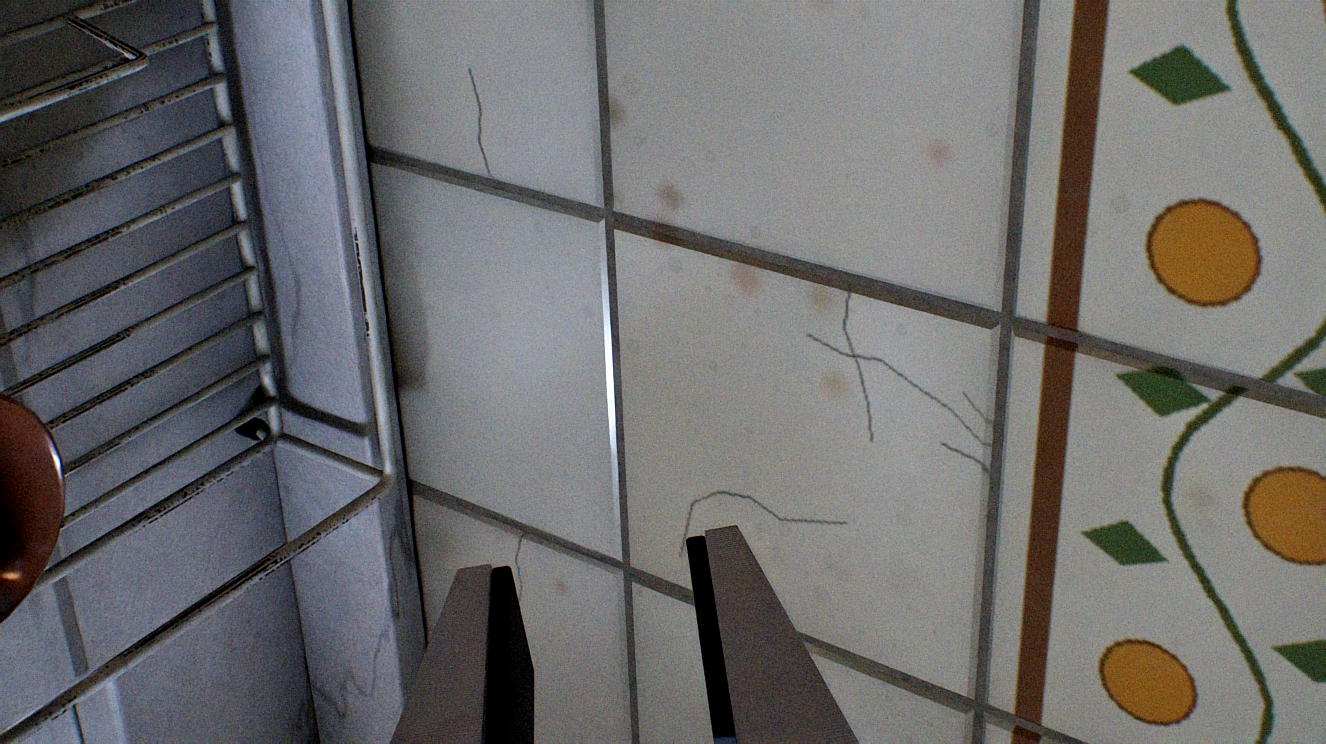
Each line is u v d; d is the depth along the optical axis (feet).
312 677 2.686
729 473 2.083
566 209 2.065
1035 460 1.820
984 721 2.019
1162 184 1.607
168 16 2.148
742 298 1.956
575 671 2.419
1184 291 1.639
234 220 2.319
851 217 1.826
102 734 2.434
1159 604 1.807
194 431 2.366
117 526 2.213
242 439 2.443
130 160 2.159
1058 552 1.853
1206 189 1.584
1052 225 1.690
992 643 1.960
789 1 1.759
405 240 2.248
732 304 1.968
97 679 1.951
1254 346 1.622
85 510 2.137
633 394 2.121
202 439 2.266
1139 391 1.713
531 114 2.027
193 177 2.247
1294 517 1.674
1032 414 1.798
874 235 1.819
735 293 1.959
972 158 1.713
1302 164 1.524
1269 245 1.573
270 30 2.117
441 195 2.174
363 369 2.308
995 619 1.943
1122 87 1.589
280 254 2.290
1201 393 1.675
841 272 1.870
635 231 2.011
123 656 1.980
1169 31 1.542
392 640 2.520
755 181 1.879
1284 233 1.560
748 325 1.968
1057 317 1.730
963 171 1.725
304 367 2.364
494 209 2.130
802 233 1.872
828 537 2.034
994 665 1.972
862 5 1.712
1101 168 1.635
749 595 0.562
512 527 2.375
